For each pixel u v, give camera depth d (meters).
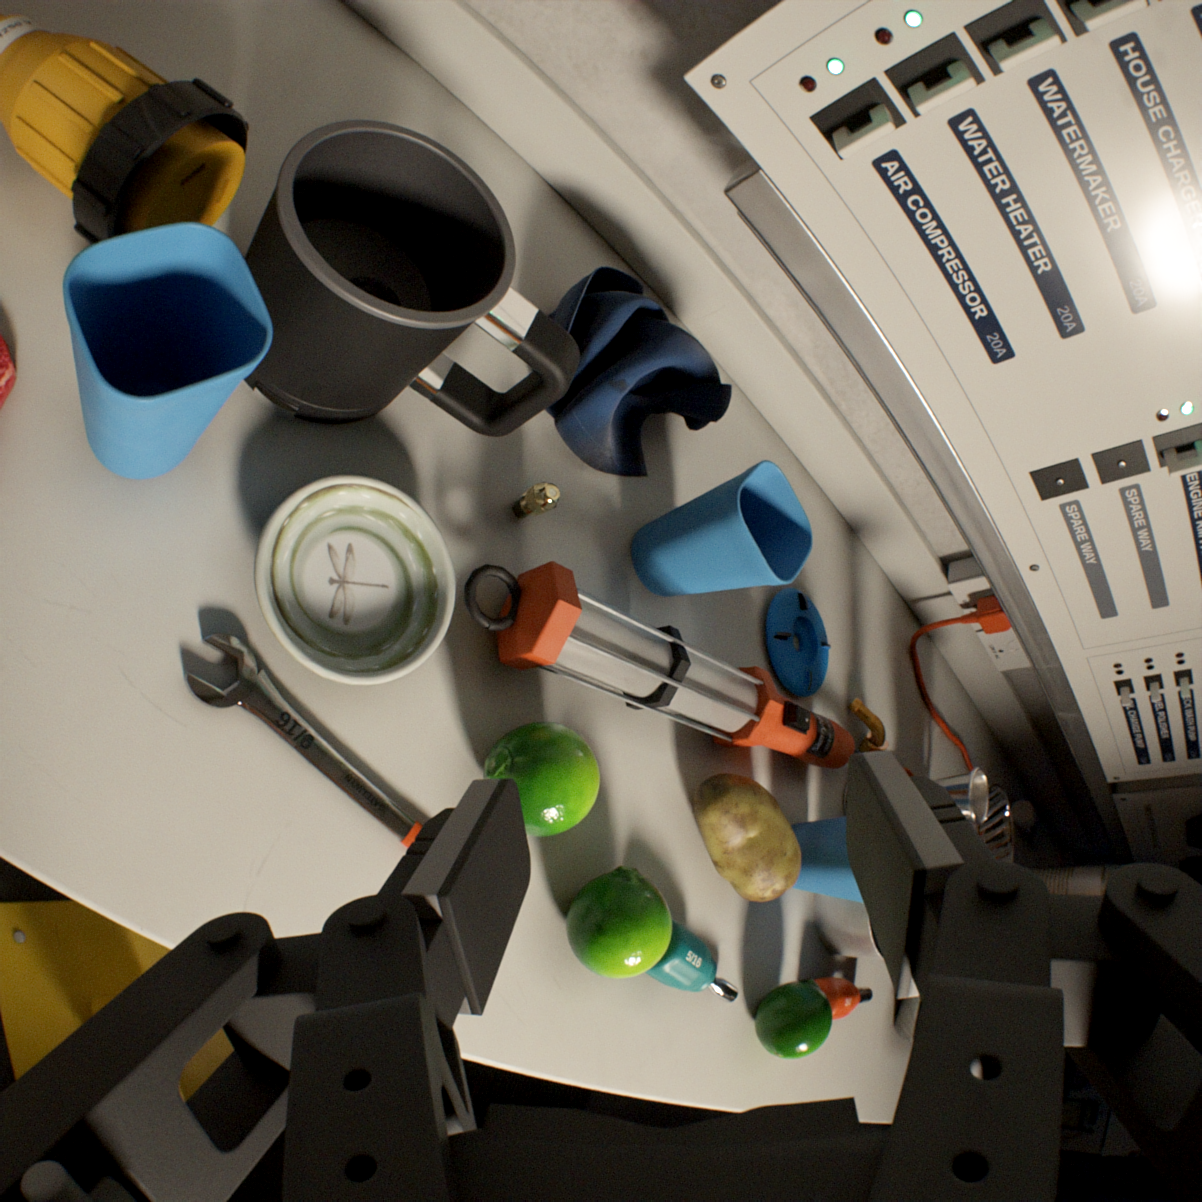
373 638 0.299
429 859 0.089
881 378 0.370
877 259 0.306
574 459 0.415
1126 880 0.059
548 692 0.371
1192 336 0.254
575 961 0.348
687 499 0.482
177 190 0.210
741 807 0.401
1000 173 0.241
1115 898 0.057
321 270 0.209
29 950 0.694
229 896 0.241
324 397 0.281
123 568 0.236
